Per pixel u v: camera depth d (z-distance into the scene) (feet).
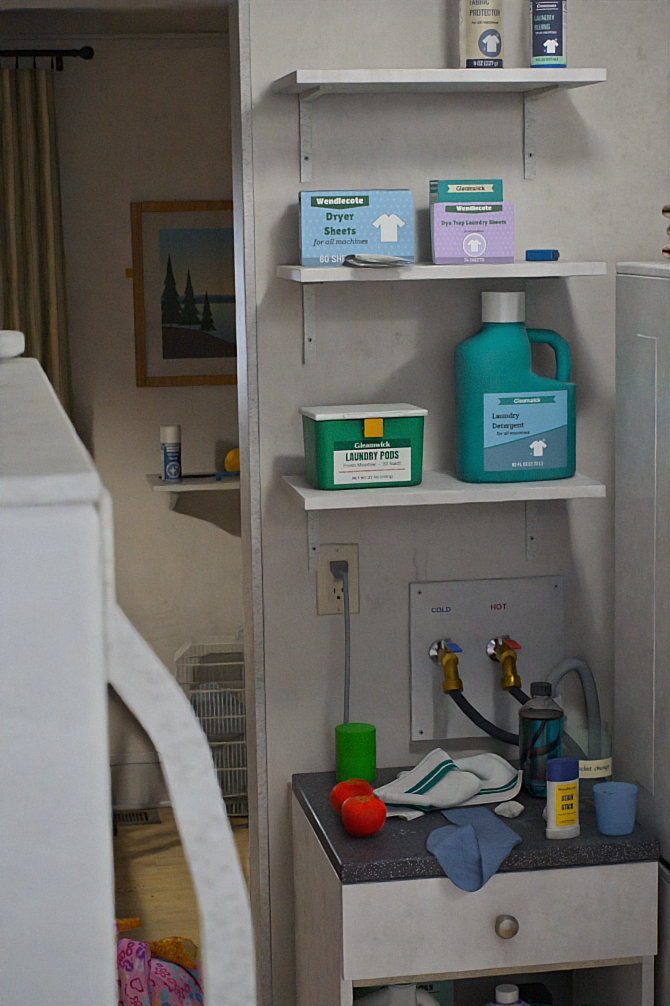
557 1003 10.909
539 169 10.234
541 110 10.193
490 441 9.755
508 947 9.057
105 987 3.016
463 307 10.268
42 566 2.903
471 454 9.789
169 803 19.688
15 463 3.025
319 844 9.441
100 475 19.210
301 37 9.932
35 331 18.391
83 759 2.954
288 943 10.593
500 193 9.886
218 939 3.084
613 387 10.467
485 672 10.513
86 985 3.004
